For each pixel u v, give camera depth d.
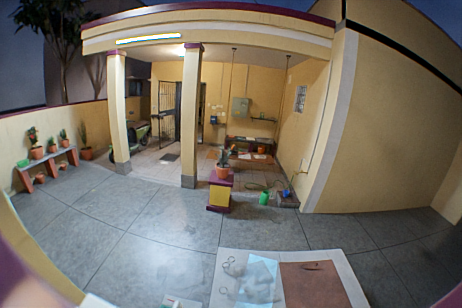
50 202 1.603
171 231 1.793
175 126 4.952
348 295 0.653
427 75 1.286
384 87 1.528
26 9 1.563
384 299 0.774
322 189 2.153
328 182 2.103
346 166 1.988
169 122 4.972
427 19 0.947
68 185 2.111
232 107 4.456
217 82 4.417
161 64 4.345
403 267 1.029
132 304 0.858
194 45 1.934
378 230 1.763
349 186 2.096
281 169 3.759
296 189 2.703
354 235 1.758
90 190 2.170
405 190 2.020
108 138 4.172
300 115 2.926
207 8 1.688
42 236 1.066
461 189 1.290
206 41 1.912
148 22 1.801
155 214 2.027
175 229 1.837
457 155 1.501
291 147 3.282
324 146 1.949
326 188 2.141
